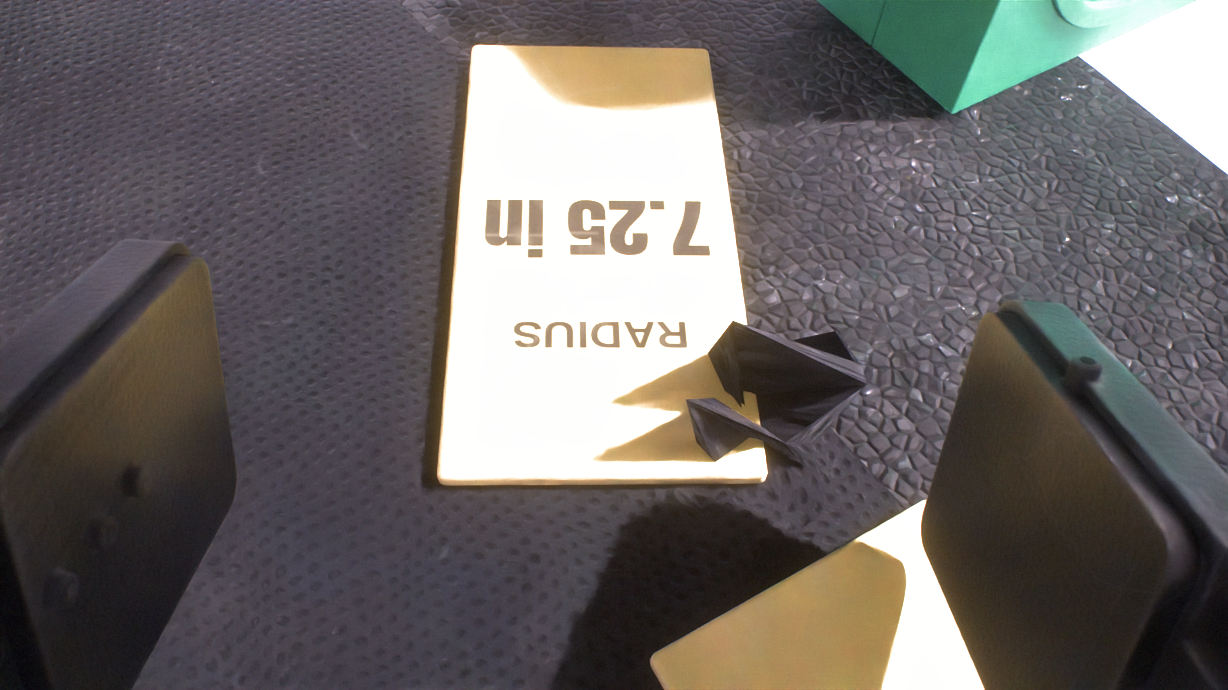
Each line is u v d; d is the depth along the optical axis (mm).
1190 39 183
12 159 150
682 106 159
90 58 165
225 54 167
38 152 151
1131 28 181
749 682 105
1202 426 132
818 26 180
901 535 116
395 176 151
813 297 142
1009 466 87
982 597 90
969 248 149
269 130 156
